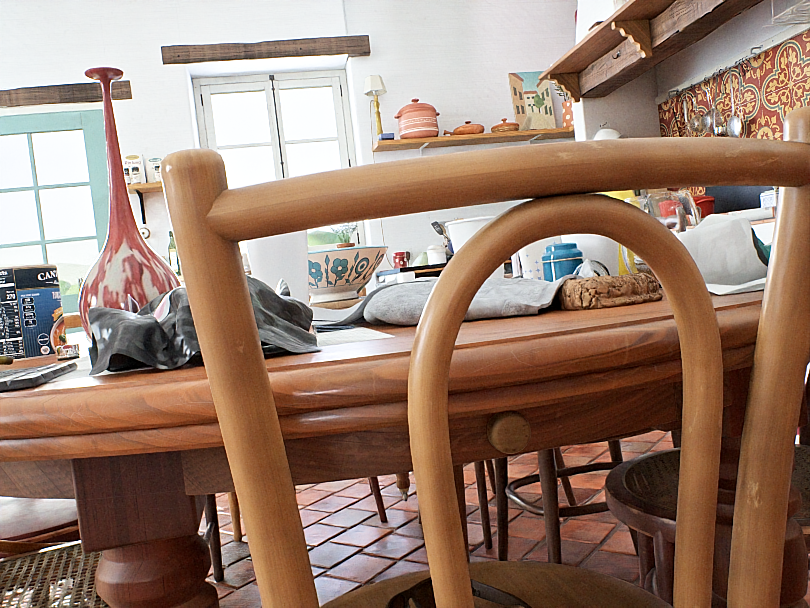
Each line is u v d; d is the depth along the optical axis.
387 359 0.432
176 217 0.341
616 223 0.357
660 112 4.210
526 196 0.350
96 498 0.518
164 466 0.528
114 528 0.521
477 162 0.338
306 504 2.676
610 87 3.724
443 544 0.364
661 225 0.367
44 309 0.860
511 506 2.388
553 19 5.021
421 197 0.337
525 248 0.998
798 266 0.429
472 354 0.431
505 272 3.961
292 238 0.910
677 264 0.369
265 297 0.553
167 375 0.457
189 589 0.545
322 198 0.334
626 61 3.349
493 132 4.803
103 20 4.386
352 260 1.409
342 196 0.334
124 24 4.407
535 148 0.346
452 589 0.369
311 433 0.430
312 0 4.604
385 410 0.429
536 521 2.226
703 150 0.367
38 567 1.040
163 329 0.510
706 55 3.739
